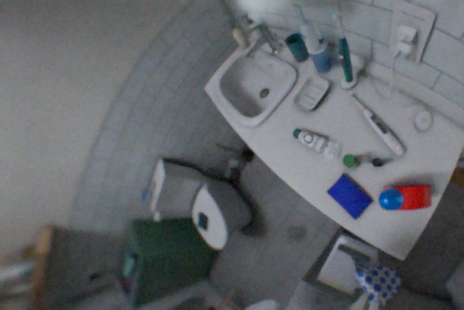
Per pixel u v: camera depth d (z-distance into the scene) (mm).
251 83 675
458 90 345
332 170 412
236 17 624
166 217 553
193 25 427
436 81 369
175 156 621
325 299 331
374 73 485
